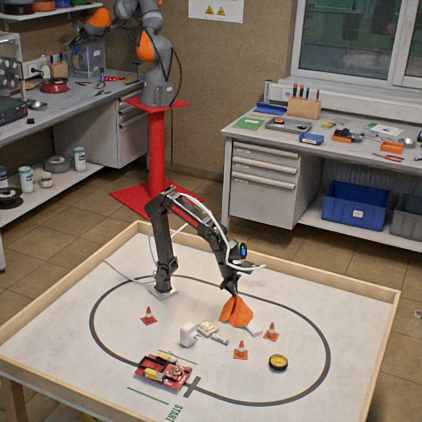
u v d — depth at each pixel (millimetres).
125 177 4468
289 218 3348
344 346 1926
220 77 4067
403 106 3368
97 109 4007
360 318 2068
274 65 3849
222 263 1960
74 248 3471
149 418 1543
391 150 3021
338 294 2201
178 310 2079
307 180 3464
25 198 3669
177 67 4190
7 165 3982
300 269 2277
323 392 1730
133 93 4020
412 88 3628
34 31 3921
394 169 2935
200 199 4119
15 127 3088
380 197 3590
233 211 3508
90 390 1708
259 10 3740
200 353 1872
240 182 3397
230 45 3932
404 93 3615
